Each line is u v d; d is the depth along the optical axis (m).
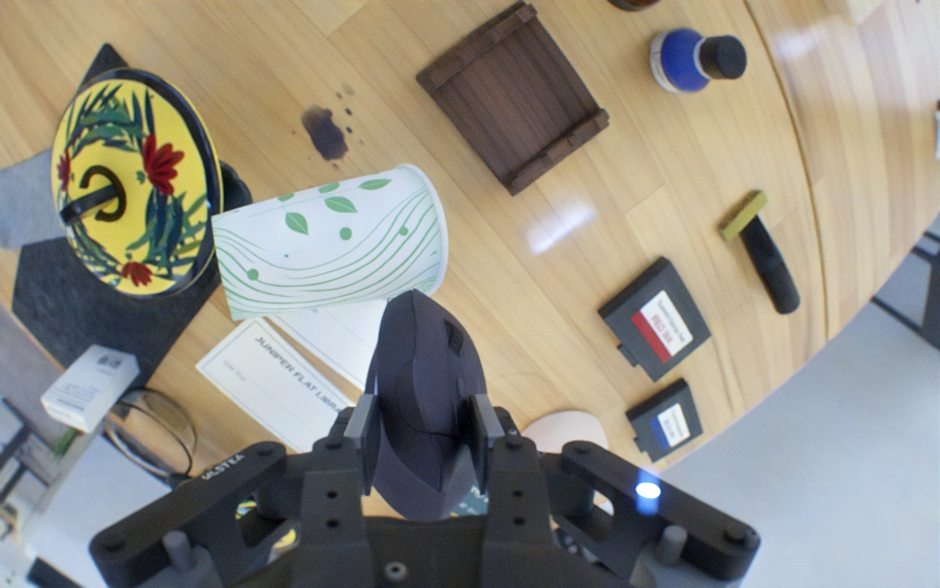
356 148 0.232
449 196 0.251
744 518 1.080
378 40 0.202
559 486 0.092
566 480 0.091
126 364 0.276
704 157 0.244
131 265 0.177
